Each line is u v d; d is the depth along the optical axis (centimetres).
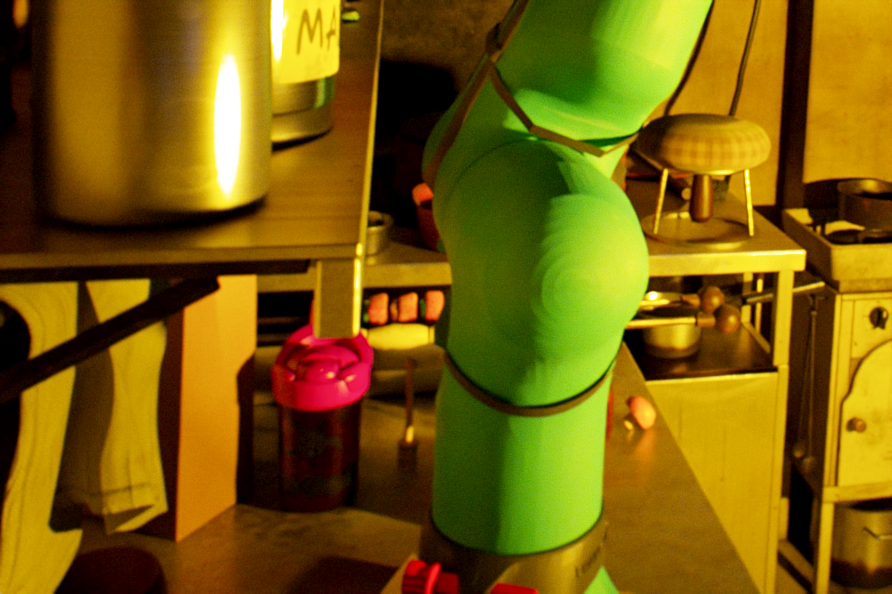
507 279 55.2
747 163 147.3
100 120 28.8
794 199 239.3
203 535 89.8
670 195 176.0
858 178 238.1
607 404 113.8
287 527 91.6
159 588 73.9
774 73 243.0
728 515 150.5
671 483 102.4
